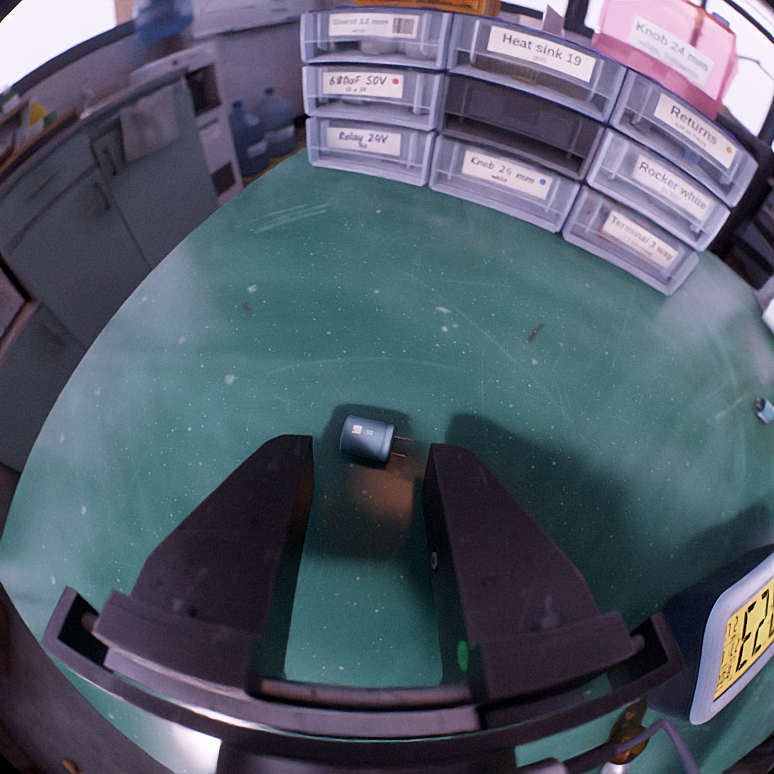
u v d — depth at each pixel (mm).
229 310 171
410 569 118
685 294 219
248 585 59
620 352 177
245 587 59
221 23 815
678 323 198
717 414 161
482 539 78
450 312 179
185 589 54
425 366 162
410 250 201
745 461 145
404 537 124
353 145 226
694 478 139
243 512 78
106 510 114
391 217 218
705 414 160
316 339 165
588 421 153
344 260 194
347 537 123
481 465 106
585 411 156
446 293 185
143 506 118
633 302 201
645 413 157
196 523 71
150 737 58
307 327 168
